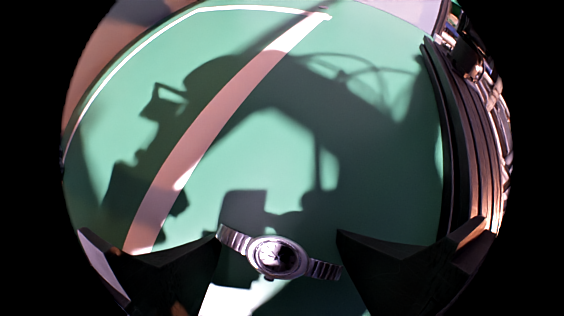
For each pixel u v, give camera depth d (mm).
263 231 106
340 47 214
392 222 107
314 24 255
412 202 113
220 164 128
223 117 149
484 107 130
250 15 284
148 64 212
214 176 123
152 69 201
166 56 217
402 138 142
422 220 105
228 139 138
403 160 131
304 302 82
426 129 149
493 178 76
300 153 133
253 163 129
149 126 146
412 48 253
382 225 106
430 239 96
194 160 129
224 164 128
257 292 86
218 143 136
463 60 134
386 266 50
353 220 109
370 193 118
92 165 120
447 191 107
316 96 162
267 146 136
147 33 325
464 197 80
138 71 206
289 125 145
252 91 164
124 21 246
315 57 196
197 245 69
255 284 88
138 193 112
